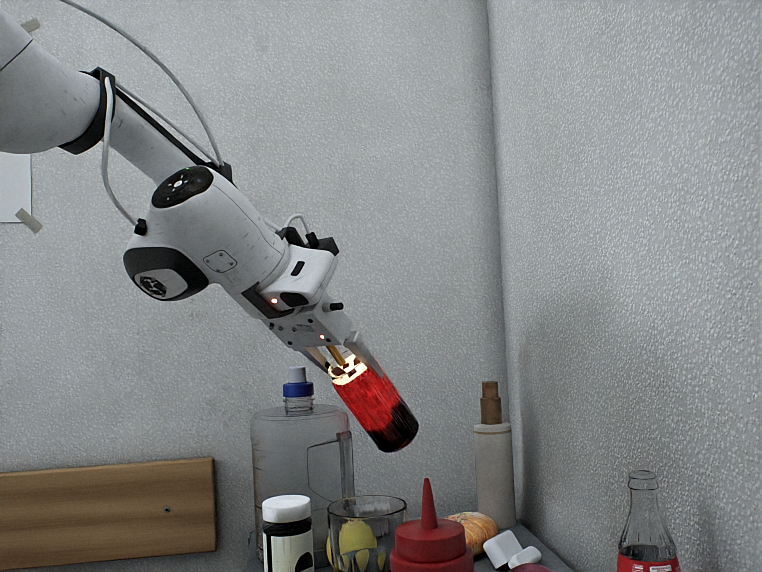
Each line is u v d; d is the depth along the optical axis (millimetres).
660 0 650
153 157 837
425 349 1150
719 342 584
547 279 965
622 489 771
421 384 1147
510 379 1150
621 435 768
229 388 1110
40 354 1077
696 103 601
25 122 686
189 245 761
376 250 1146
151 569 1086
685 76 616
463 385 1156
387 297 1145
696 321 616
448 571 450
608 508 808
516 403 1125
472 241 1166
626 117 724
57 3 1098
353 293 1139
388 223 1150
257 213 791
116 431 1087
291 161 1134
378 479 1134
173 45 1117
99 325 1089
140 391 1093
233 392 1110
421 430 1145
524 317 1067
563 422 932
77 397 1082
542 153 962
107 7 1107
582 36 819
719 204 576
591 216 817
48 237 1084
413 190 1157
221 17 1128
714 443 598
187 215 736
